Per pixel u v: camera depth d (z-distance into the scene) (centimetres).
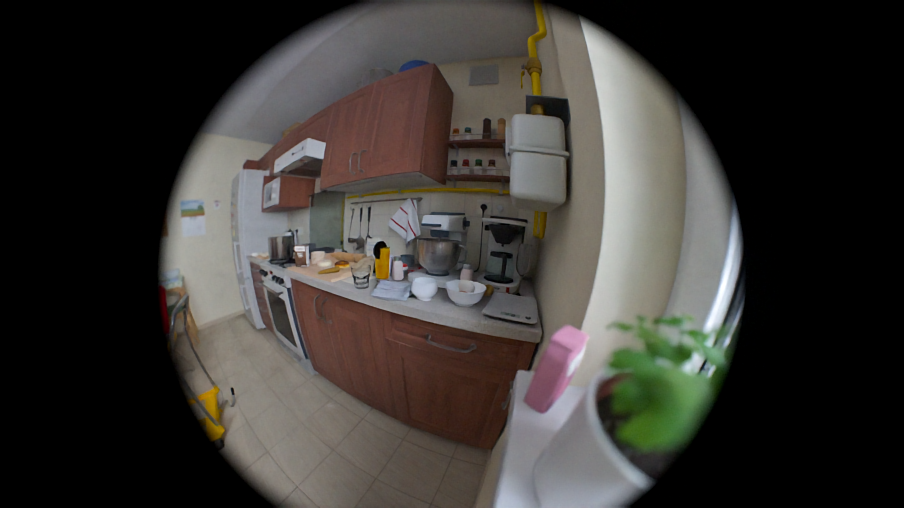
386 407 88.7
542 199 39.1
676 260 16.7
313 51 50.3
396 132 77.3
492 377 61.2
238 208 107.8
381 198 124.8
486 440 71.3
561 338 21.6
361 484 50.4
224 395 61.0
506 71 75.4
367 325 76.0
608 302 22.5
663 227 16.8
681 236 15.6
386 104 74.7
